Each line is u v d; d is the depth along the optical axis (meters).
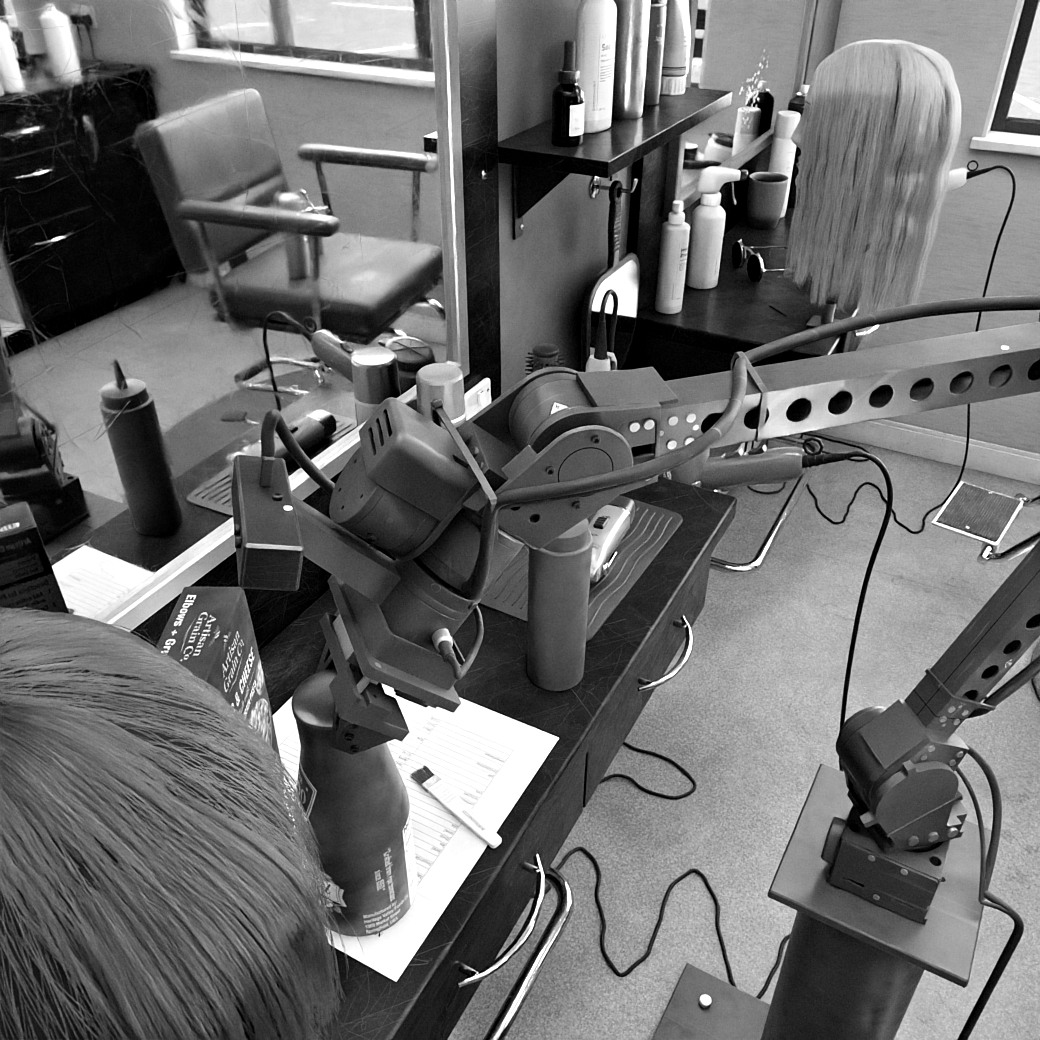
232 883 0.285
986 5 2.254
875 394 0.606
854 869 0.865
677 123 1.194
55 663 0.309
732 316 1.621
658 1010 1.499
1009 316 2.574
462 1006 0.820
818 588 2.363
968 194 2.473
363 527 0.530
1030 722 1.997
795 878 0.896
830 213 1.396
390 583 0.568
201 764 0.305
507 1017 1.240
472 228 1.081
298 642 0.950
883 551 2.488
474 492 0.530
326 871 0.645
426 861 0.742
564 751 0.834
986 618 0.754
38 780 0.271
